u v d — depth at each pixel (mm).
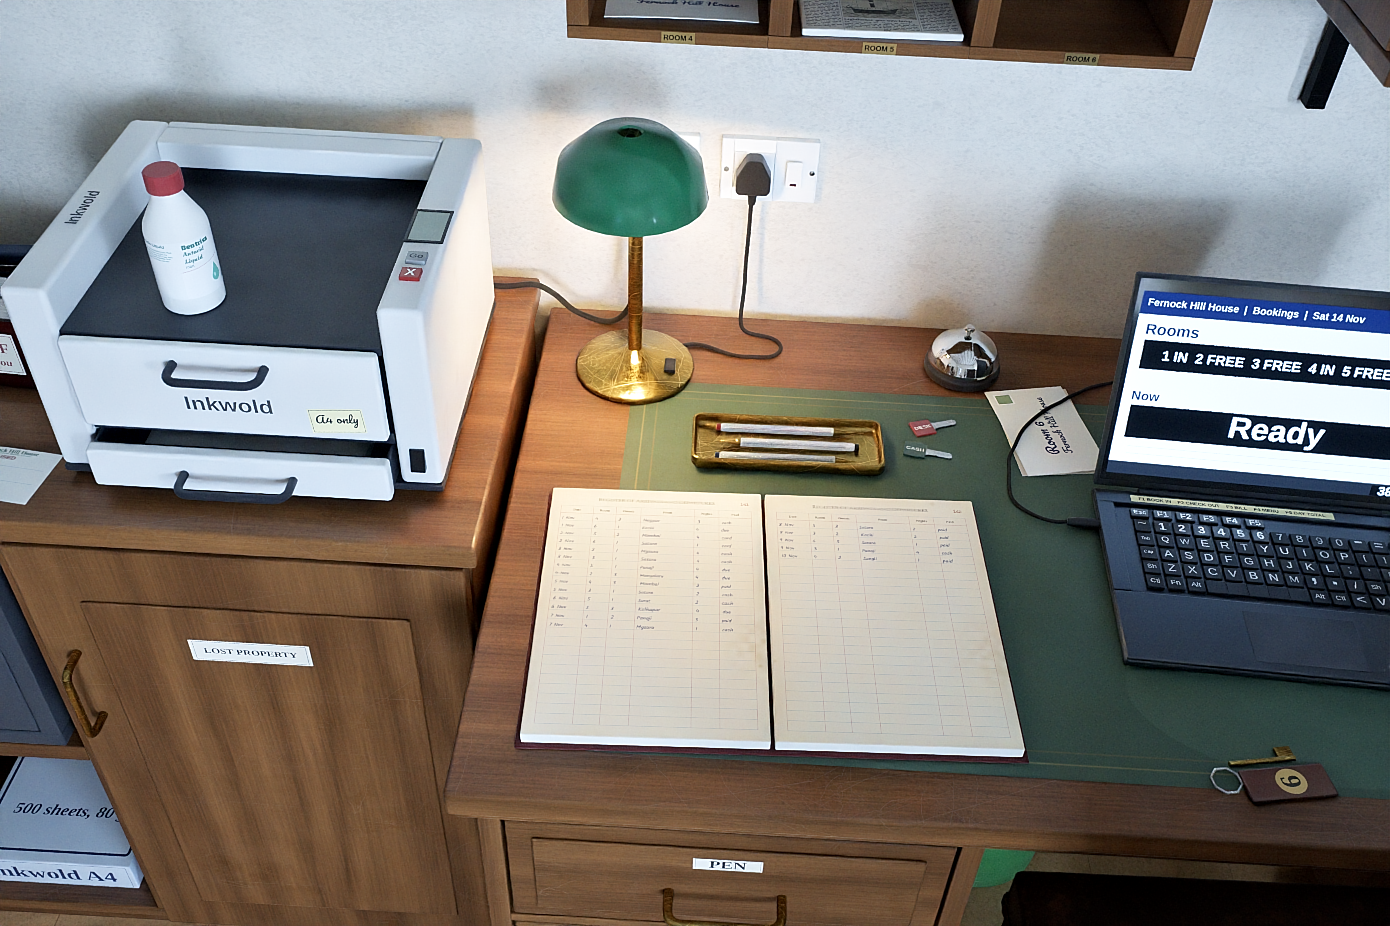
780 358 1489
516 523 1274
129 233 1247
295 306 1168
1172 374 1273
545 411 1404
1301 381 1266
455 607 1243
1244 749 1103
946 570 1228
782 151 1411
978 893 1835
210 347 1120
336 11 1339
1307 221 1450
